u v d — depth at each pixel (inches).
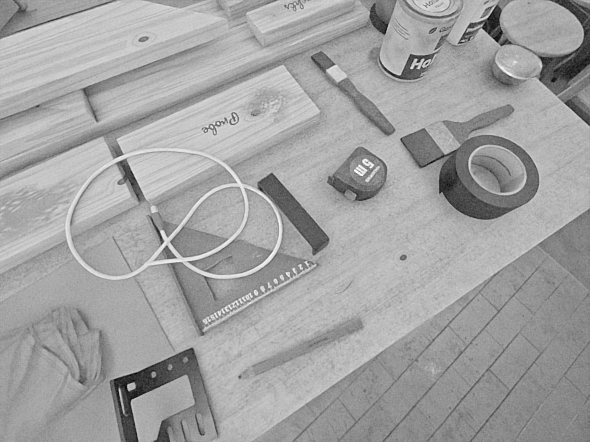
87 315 14.97
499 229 17.29
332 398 41.33
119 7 18.54
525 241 17.07
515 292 47.25
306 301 15.56
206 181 17.91
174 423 13.29
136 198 17.06
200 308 14.87
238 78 20.79
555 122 20.19
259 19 20.00
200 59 19.99
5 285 15.46
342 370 14.45
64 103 17.11
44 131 16.64
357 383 42.08
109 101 18.55
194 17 18.40
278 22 19.94
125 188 16.45
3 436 12.55
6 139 16.15
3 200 15.99
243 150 17.55
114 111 18.29
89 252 16.11
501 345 44.38
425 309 15.57
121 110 18.33
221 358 14.50
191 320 14.36
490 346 44.28
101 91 18.81
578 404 41.85
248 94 19.03
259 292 15.35
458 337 44.62
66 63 16.80
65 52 17.10
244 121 18.27
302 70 21.28
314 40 21.53
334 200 17.68
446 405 41.39
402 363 43.15
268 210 17.34
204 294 15.14
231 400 13.88
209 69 19.70
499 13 56.36
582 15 56.08
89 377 13.46
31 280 15.58
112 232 16.63
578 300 47.03
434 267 16.39
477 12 20.00
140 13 18.40
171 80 19.28
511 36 41.76
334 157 18.75
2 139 16.14
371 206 17.61
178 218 17.02
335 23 21.57
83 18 18.12
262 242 16.64
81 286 15.47
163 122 18.09
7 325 14.71
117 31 17.80
